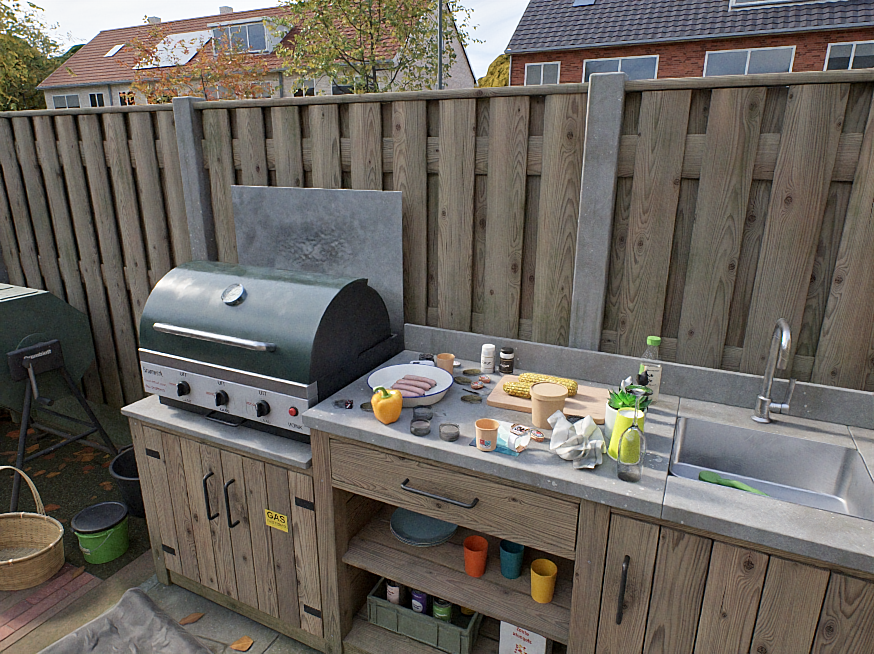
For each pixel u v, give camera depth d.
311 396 1.637
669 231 1.664
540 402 1.480
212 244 2.524
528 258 1.910
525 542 1.395
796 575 1.125
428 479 1.476
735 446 1.532
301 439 1.729
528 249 1.902
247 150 2.278
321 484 1.662
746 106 1.499
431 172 1.967
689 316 1.702
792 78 1.435
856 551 1.044
